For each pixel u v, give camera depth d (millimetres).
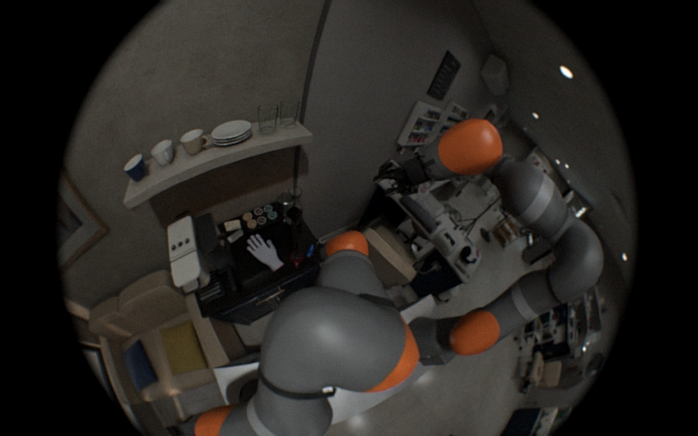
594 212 1128
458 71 853
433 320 646
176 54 150
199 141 356
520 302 270
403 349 171
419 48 577
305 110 647
